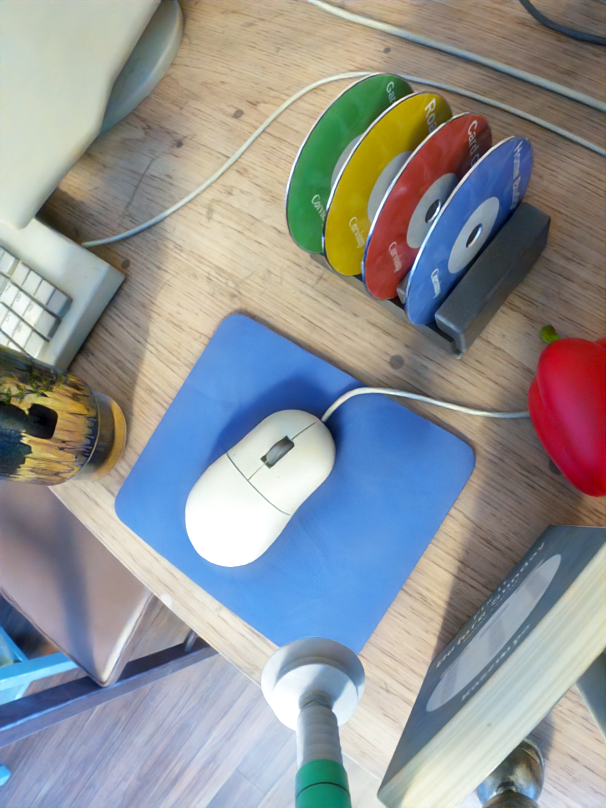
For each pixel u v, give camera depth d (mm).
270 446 333
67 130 368
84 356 420
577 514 320
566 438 278
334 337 378
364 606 330
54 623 686
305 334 383
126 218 443
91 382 413
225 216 421
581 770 284
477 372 352
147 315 415
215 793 1020
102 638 665
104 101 391
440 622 322
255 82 449
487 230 316
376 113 307
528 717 146
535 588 201
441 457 341
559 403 272
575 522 319
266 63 452
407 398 358
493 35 410
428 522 334
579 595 151
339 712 213
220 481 330
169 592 362
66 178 473
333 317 382
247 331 389
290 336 385
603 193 361
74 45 346
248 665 340
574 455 278
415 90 412
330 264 317
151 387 400
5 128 328
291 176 285
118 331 418
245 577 350
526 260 330
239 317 393
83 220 455
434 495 337
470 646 232
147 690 1101
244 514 320
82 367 418
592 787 280
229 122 444
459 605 322
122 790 1059
